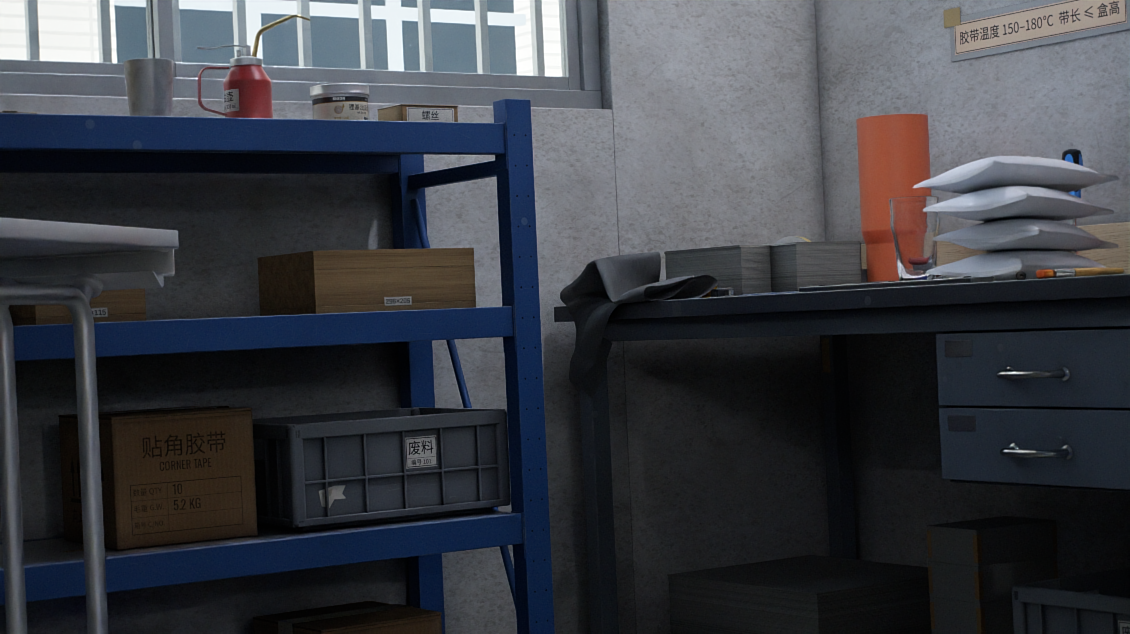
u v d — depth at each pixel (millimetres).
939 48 3898
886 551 4078
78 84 3339
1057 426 2792
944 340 2970
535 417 3292
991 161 3045
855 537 4155
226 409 3080
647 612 3920
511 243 3276
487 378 3729
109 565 2885
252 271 3468
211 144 2989
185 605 3385
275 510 3173
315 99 3236
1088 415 2745
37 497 3247
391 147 3160
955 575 3313
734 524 4046
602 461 3747
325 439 3134
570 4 3911
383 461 3198
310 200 3534
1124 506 3561
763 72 4116
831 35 4156
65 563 2849
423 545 3174
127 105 3349
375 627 3236
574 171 3849
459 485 3275
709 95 4037
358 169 3532
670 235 3973
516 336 3276
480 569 3710
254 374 3466
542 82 3870
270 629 3309
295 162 3464
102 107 3324
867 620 3514
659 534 3941
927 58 3926
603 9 3916
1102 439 2726
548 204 3814
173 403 3382
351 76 3639
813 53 4193
